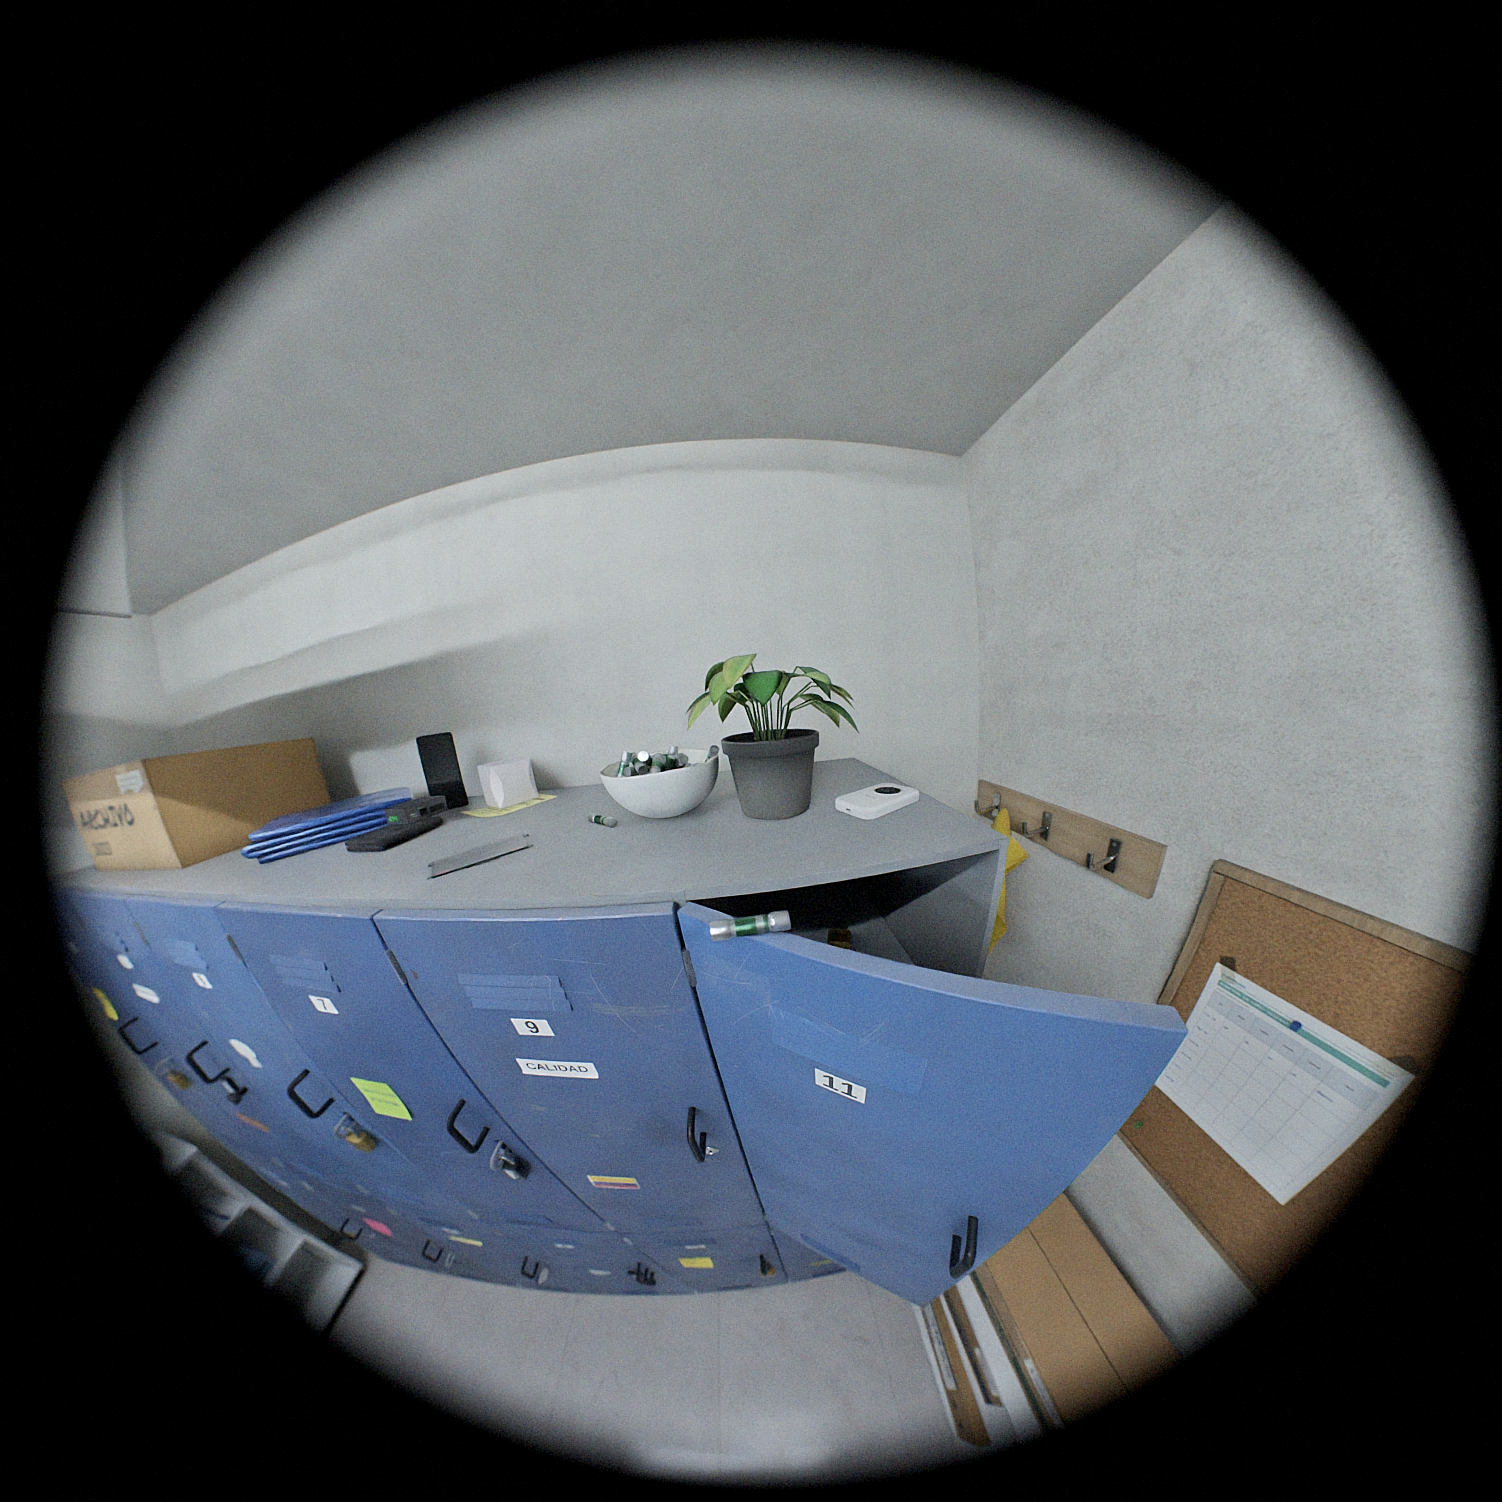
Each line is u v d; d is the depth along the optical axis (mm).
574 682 622
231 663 473
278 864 277
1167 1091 269
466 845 350
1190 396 196
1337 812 156
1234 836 251
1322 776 168
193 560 333
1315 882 170
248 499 298
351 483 386
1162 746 336
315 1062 232
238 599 445
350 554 488
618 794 364
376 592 518
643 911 233
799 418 506
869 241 205
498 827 414
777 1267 501
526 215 143
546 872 282
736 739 441
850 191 157
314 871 265
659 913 231
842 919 571
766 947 194
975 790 773
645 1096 276
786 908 635
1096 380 285
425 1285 444
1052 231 159
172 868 231
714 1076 276
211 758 294
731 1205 364
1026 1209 137
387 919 207
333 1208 337
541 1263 419
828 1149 227
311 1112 216
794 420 511
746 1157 325
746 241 206
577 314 260
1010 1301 235
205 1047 210
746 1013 224
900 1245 223
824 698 685
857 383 422
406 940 213
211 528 300
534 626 589
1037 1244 296
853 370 395
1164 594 302
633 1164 310
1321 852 167
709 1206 360
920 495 614
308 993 212
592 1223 358
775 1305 546
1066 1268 251
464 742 616
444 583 542
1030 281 219
